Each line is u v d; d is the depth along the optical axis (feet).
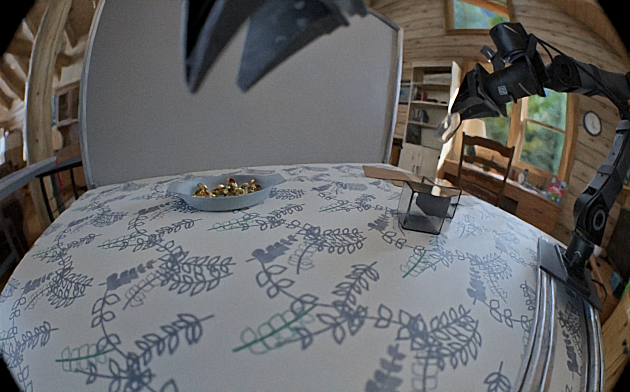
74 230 0.623
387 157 3.254
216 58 0.259
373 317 0.564
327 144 2.629
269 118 2.098
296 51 0.385
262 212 1.183
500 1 2.525
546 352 0.211
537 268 0.715
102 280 0.453
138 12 0.763
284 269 0.750
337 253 0.879
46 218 1.844
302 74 2.051
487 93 0.733
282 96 2.059
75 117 4.774
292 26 0.312
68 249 0.483
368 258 0.860
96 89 0.904
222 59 1.549
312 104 2.283
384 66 2.546
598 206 0.285
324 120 2.458
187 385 0.281
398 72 2.651
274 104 2.056
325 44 1.993
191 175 1.776
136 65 1.081
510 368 0.280
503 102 0.722
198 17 0.207
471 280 0.711
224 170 2.010
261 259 0.788
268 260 0.788
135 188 1.340
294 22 0.306
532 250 0.932
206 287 0.599
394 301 0.628
